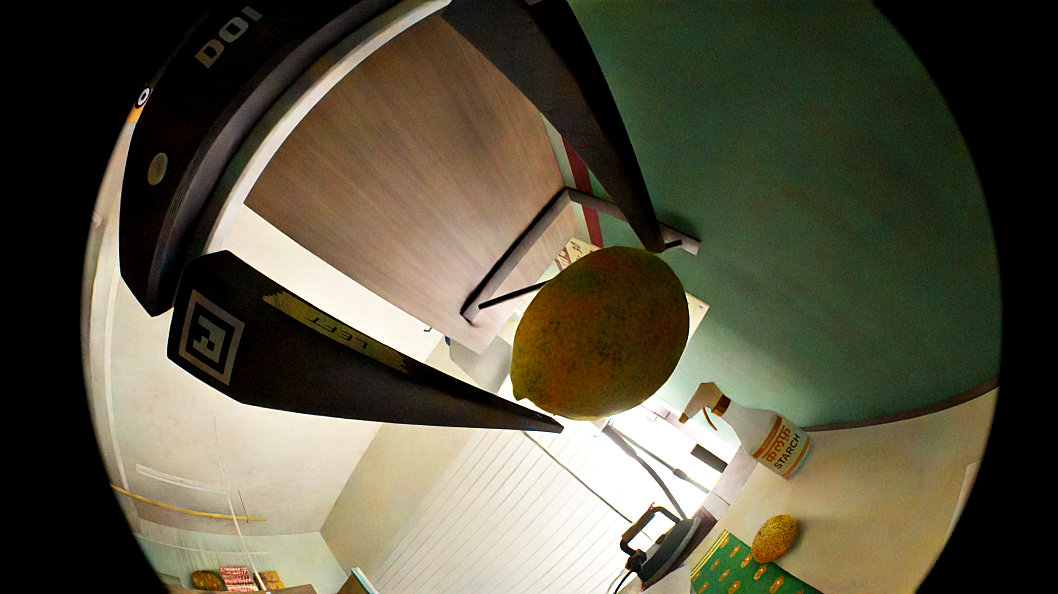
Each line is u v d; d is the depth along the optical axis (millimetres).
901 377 124
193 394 909
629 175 91
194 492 814
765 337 309
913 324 90
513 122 226
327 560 2223
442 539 2203
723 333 387
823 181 110
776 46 62
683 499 1823
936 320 61
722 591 217
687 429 1950
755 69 86
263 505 1665
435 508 2349
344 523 2539
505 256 325
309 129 107
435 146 187
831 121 73
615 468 2088
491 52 61
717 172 180
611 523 1916
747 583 191
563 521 2027
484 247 293
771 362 341
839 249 135
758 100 104
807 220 145
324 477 2402
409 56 123
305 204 133
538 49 55
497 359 711
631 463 2069
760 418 324
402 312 2446
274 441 1711
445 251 255
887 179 62
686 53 108
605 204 318
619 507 1953
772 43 62
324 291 1718
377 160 158
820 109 74
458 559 2085
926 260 57
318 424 2122
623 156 85
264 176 99
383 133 149
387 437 2805
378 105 133
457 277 285
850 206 103
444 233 243
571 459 2217
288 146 102
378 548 2311
